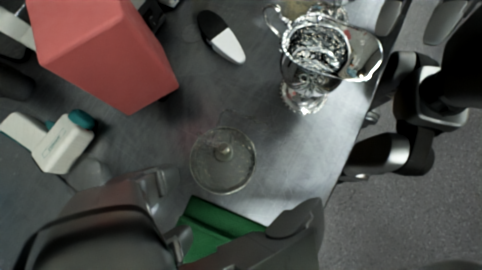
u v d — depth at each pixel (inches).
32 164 13.26
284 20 8.17
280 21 13.50
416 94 16.39
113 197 3.12
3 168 13.50
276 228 3.60
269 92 12.29
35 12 6.41
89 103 13.87
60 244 2.18
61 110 14.09
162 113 12.85
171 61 13.77
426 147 16.91
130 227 2.53
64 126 11.65
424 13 50.72
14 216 12.43
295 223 3.63
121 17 5.95
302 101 11.56
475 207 38.39
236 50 12.51
